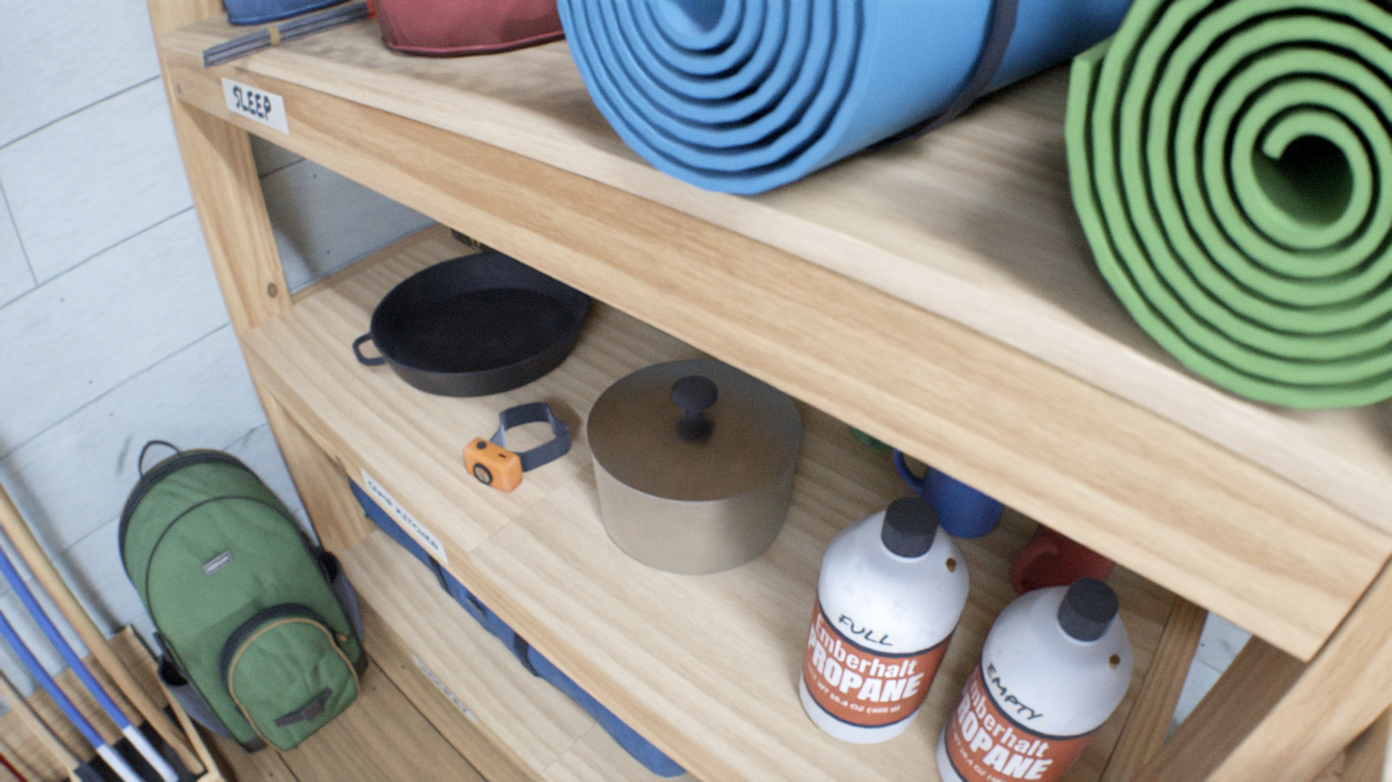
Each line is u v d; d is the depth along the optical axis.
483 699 1.069
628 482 0.627
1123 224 0.197
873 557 0.469
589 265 0.375
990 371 0.255
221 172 0.863
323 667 1.020
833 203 0.288
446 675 1.097
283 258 1.046
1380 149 0.137
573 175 0.351
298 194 1.024
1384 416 0.191
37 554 0.727
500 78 0.423
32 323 0.765
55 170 0.723
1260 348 0.190
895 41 0.219
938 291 0.252
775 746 0.551
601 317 0.997
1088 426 0.238
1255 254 0.174
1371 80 0.131
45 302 0.772
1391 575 0.174
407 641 1.141
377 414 0.848
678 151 0.286
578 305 0.975
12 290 0.728
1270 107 0.154
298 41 0.562
